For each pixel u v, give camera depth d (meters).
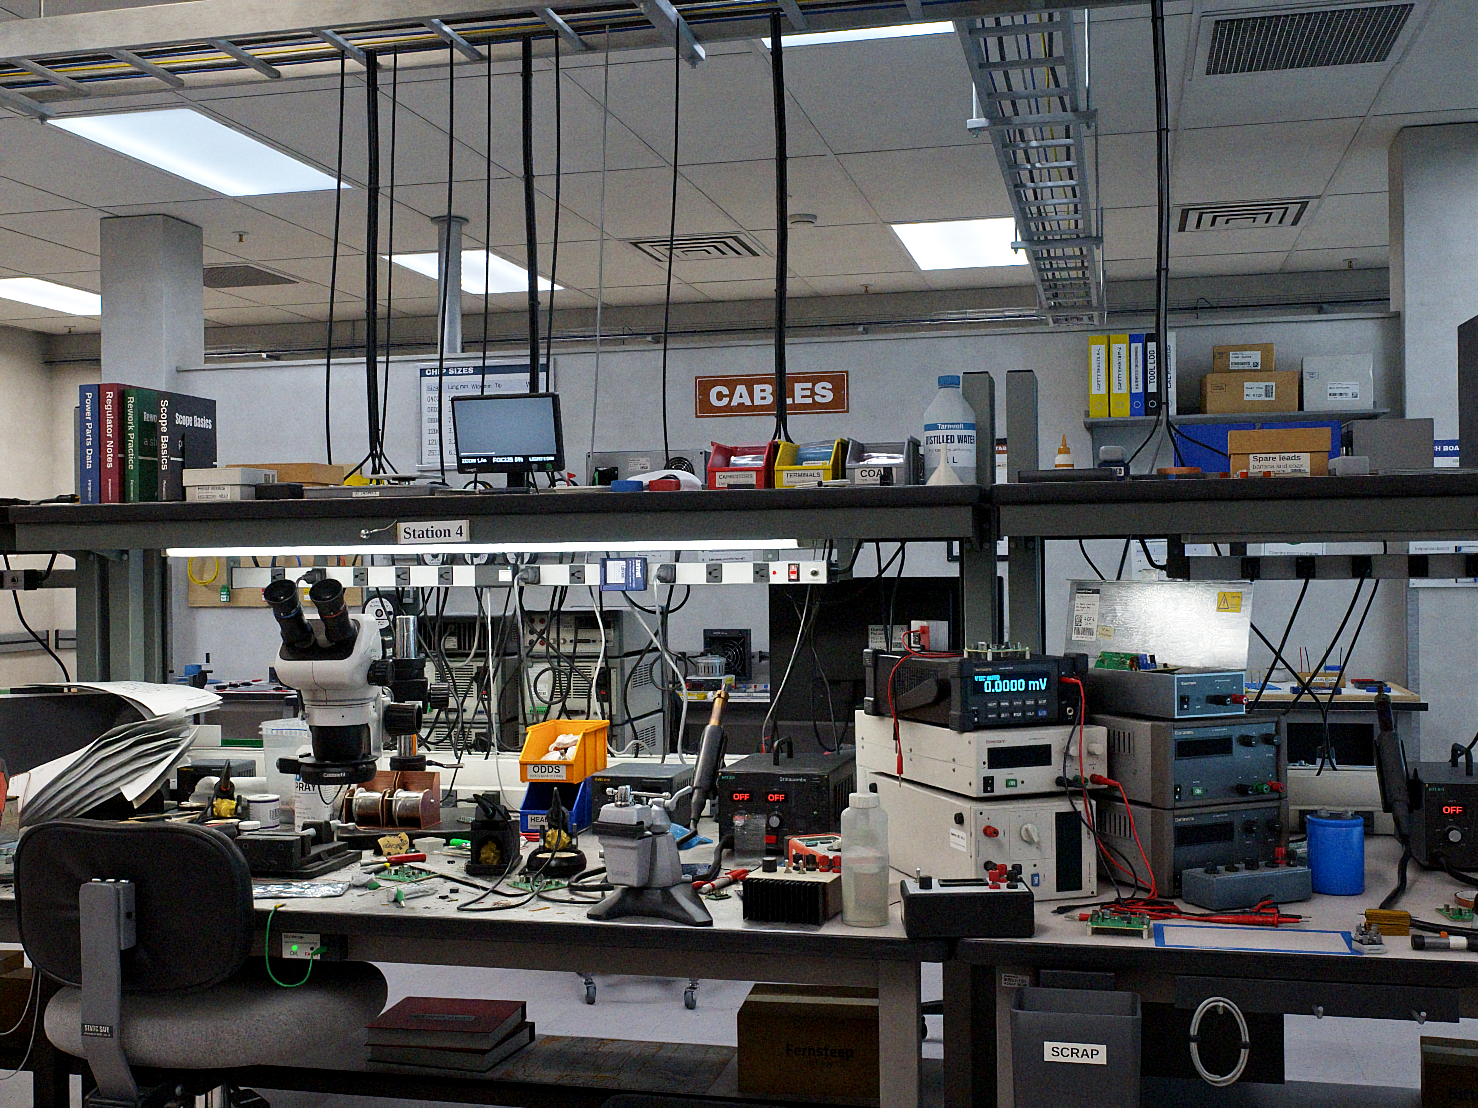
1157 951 1.940
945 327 8.776
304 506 2.861
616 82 4.898
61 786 2.880
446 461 6.432
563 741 2.913
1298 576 2.711
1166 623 2.440
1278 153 5.863
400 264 7.817
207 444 3.167
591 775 2.867
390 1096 3.446
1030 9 3.056
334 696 2.336
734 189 6.332
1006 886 2.016
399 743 2.871
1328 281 8.310
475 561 6.296
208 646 6.689
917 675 2.359
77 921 2.197
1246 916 2.053
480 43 3.281
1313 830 2.242
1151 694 2.267
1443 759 5.480
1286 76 4.917
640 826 2.122
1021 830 2.192
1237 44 4.562
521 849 2.642
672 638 6.216
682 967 2.147
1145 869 2.249
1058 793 2.301
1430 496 2.432
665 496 2.703
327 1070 3.455
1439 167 5.479
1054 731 2.256
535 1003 4.676
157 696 3.087
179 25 3.170
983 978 2.884
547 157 5.796
